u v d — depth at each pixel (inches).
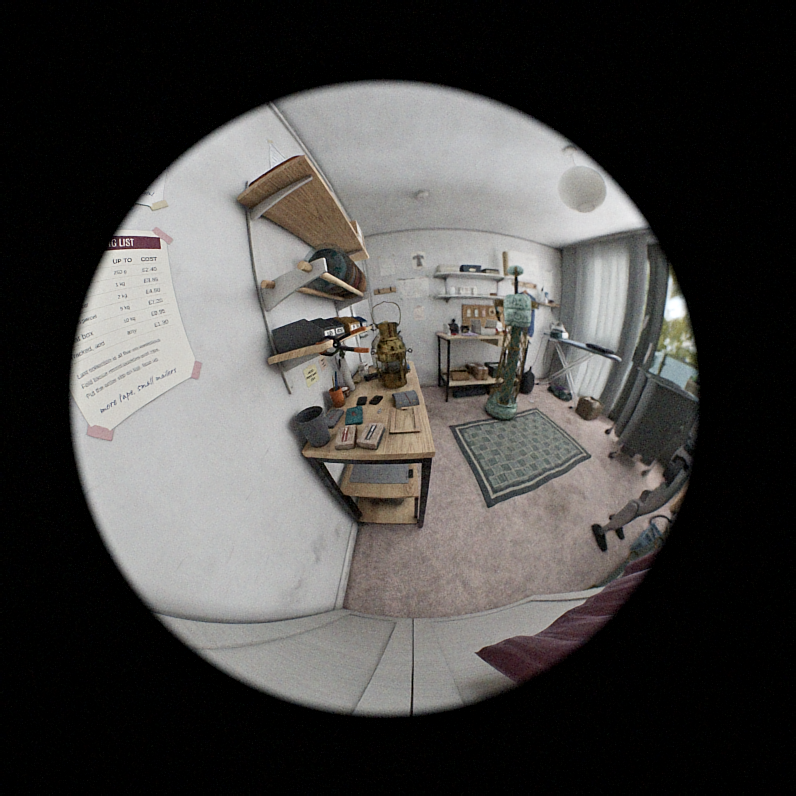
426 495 21.75
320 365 26.67
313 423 17.00
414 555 25.69
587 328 42.69
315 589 13.11
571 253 33.43
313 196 8.83
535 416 56.16
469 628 6.76
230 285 8.65
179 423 5.46
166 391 4.64
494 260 57.25
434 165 16.21
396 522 30.00
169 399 4.85
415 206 36.96
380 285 73.39
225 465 8.66
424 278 69.19
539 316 66.86
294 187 6.36
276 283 11.84
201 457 6.74
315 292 20.00
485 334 64.08
